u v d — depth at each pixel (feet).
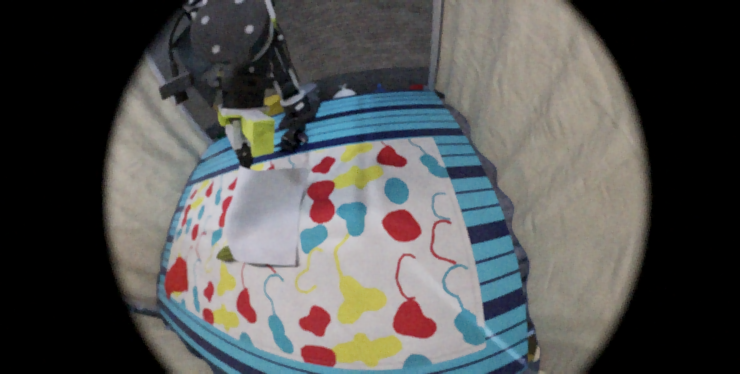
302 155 1.280
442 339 0.568
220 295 0.705
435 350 0.542
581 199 0.318
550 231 0.507
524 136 0.658
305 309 0.698
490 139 0.960
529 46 0.351
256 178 0.628
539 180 0.616
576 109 0.275
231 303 0.685
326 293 0.744
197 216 1.091
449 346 0.541
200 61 5.773
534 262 0.625
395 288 0.738
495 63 0.636
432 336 0.586
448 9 0.794
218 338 0.526
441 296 0.688
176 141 1.161
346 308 0.700
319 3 2.594
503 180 0.889
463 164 1.088
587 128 0.258
